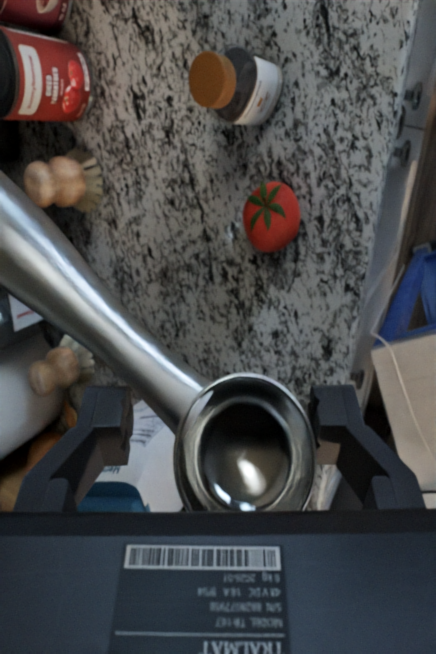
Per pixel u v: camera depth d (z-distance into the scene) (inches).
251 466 6.47
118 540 4.23
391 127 15.72
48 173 19.74
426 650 3.65
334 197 17.21
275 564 4.08
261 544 4.22
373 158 16.18
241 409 6.45
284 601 3.88
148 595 3.90
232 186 19.05
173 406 5.85
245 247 19.55
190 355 22.59
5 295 28.21
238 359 21.31
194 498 5.98
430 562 4.11
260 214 16.75
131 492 17.01
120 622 3.76
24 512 4.49
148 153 20.52
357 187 16.72
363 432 5.52
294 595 3.92
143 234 21.90
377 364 24.57
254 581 3.99
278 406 6.27
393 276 46.53
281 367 20.35
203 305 21.40
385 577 4.02
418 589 3.95
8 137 22.99
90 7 19.84
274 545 4.20
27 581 3.98
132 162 21.06
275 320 19.84
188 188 20.05
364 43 15.31
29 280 5.70
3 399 24.20
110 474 17.66
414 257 43.07
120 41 19.62
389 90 15.35
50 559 4.11
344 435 5.66
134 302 23.35
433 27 33.47
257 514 4.46
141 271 22.58
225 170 18.99
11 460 30.65
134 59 19.54
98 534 4.27
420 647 3.66
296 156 17.45
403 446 25.15
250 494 6.37
